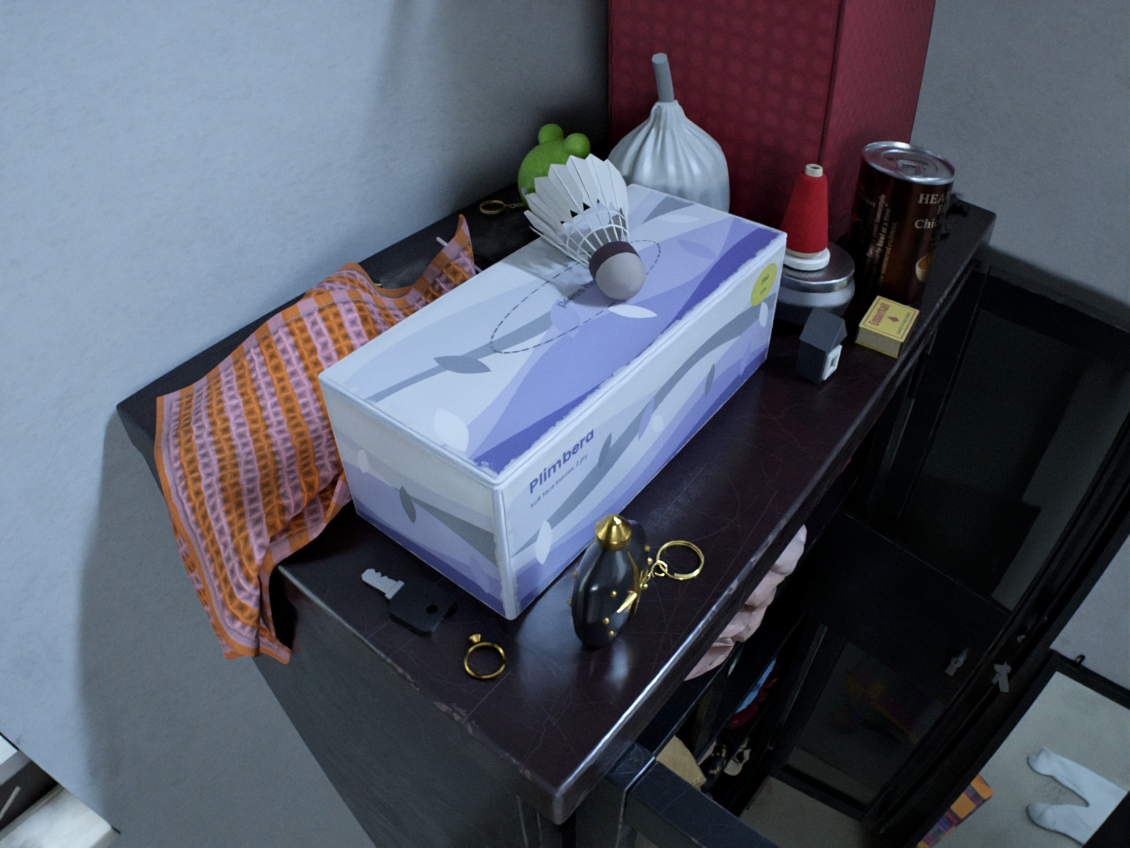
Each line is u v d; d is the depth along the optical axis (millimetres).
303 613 426
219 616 418
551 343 383
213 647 715
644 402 395
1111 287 746
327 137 584
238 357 517
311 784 958
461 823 508
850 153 606
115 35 407
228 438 470
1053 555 849
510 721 338
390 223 680
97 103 420
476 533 347
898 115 673
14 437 467
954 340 787
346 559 410
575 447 354
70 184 430
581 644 369
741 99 579
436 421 341
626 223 420
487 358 375
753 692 1233
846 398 503
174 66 452
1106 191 695
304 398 496
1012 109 723
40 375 468
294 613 463
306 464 447
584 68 793
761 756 1510
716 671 765
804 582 1153
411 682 355
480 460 322
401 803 639
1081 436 865
